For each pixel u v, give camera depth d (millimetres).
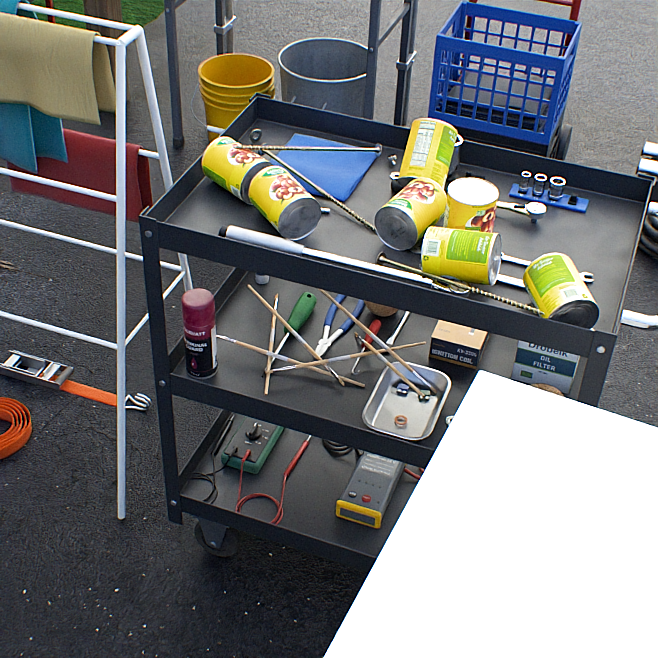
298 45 3247
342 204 1672
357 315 1953
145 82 1792
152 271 1618
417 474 2076
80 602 2013
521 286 1532
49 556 2094
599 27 4229
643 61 3996
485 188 1559
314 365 1852
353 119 1834
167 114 3526
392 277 1518
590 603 918
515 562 949
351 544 1935
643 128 3581
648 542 973
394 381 1812
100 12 3326
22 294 2742
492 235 1482
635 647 885
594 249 1623
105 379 2502
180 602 2022
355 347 1894
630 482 1031
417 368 1808
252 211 1668
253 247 1519
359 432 1676
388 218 1577
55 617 1985
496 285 1541
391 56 3943
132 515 2184
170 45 3142
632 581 938
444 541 965
